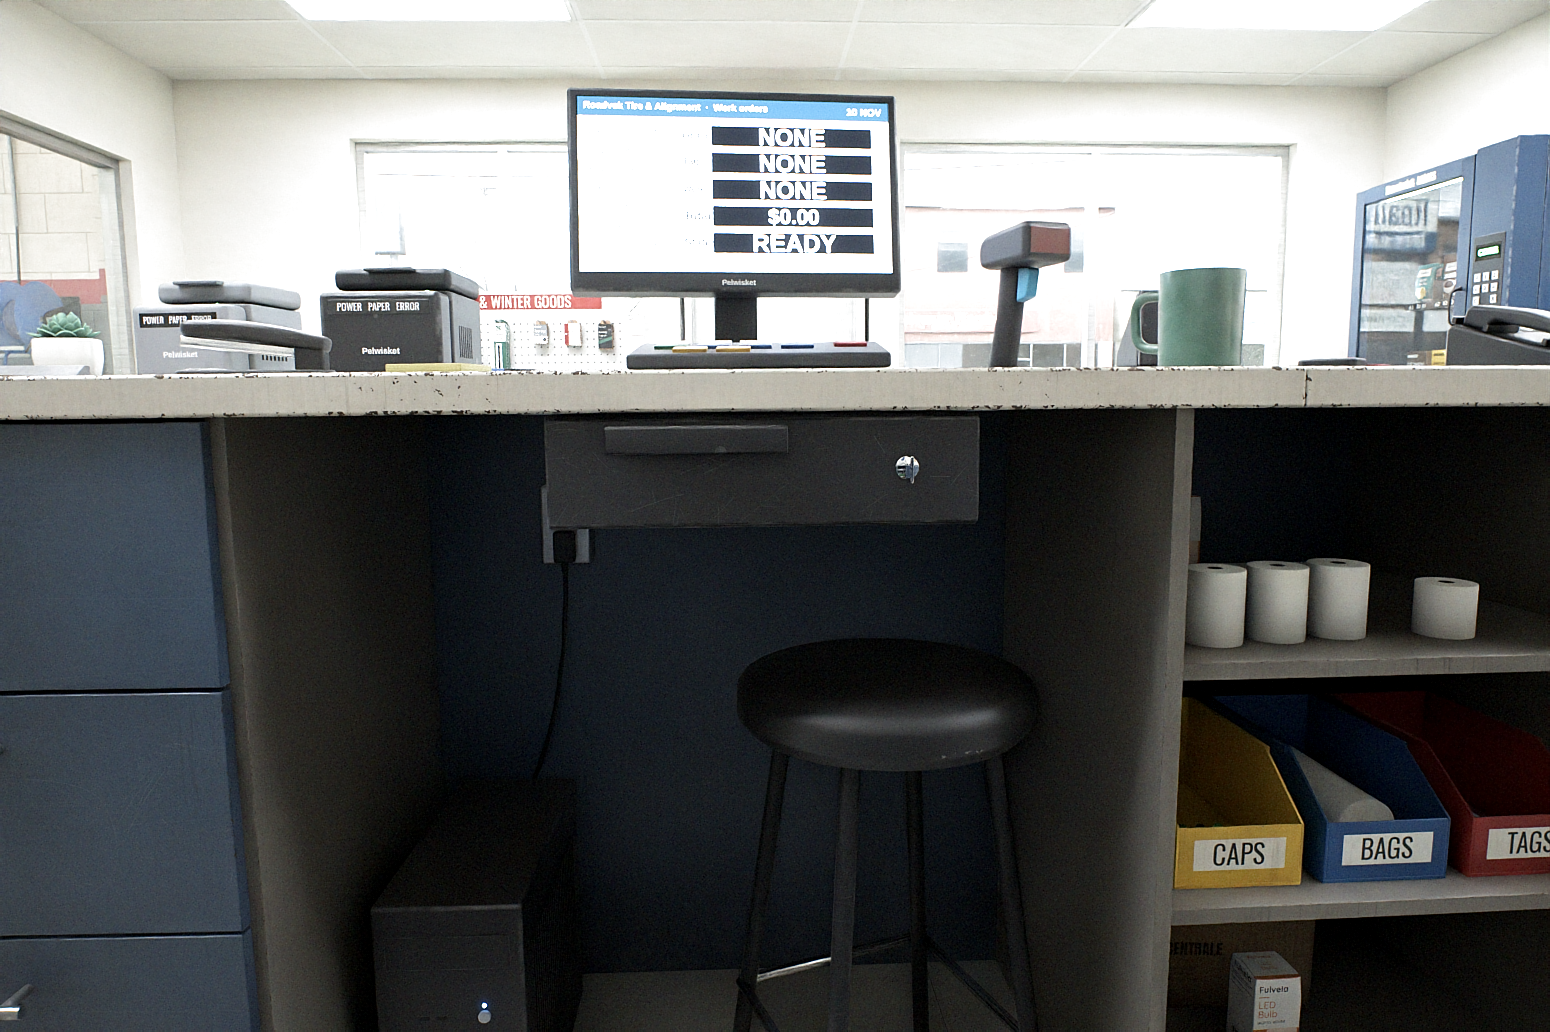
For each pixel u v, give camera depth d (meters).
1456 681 1.289
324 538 1.084
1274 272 5.418
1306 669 0.960
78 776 0.886
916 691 0.999
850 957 0.991
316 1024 1.039
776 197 1.278
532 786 1.418
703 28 4.369
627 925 1.551
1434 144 4.884
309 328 5.127
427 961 1.083
